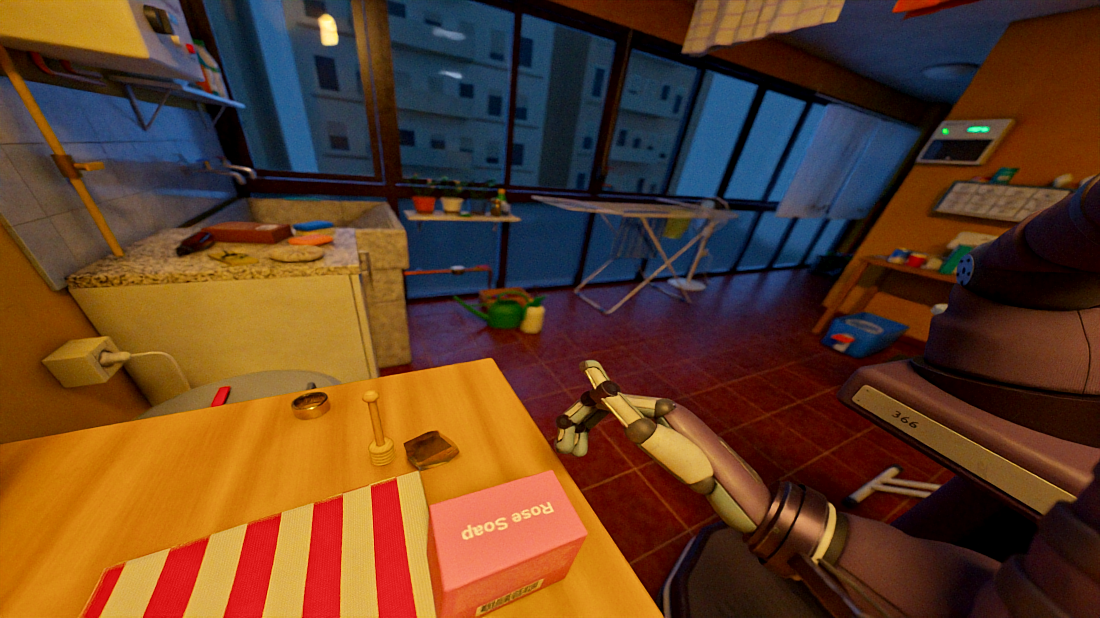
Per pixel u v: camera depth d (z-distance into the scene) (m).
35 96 0.643
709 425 1.501
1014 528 0.515
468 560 0.194
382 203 1.889
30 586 0.218
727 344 2.245
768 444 1.427
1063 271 0.300
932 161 2.234
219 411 0.366
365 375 1.037
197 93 1.009
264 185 1.694
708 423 1.512
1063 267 0.297
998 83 2.020
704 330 2.412
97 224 0.709
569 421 0.278
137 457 0.307
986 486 0.334
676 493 1.167
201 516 0.266
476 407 0.409
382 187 1.922
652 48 2.208
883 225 2.557
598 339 2.138
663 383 1.763
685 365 1.949
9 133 0.581
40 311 0.592
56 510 0.260
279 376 0.758
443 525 0.210
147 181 0.949
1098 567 0.111
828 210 4.096
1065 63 1.826
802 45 2.582
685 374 1.862
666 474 1.236
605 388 0.256
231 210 1.419
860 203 4.102
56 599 0.213
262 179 1.678
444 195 2.090
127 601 0.213
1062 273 0.331
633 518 1.069
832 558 0.192
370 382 0.433
